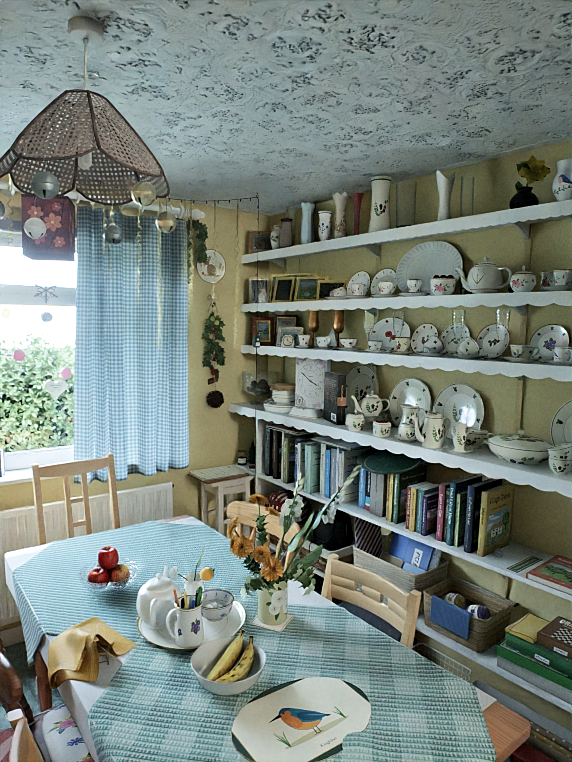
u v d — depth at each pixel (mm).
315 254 3098
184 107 1732
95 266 2669
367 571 1741
